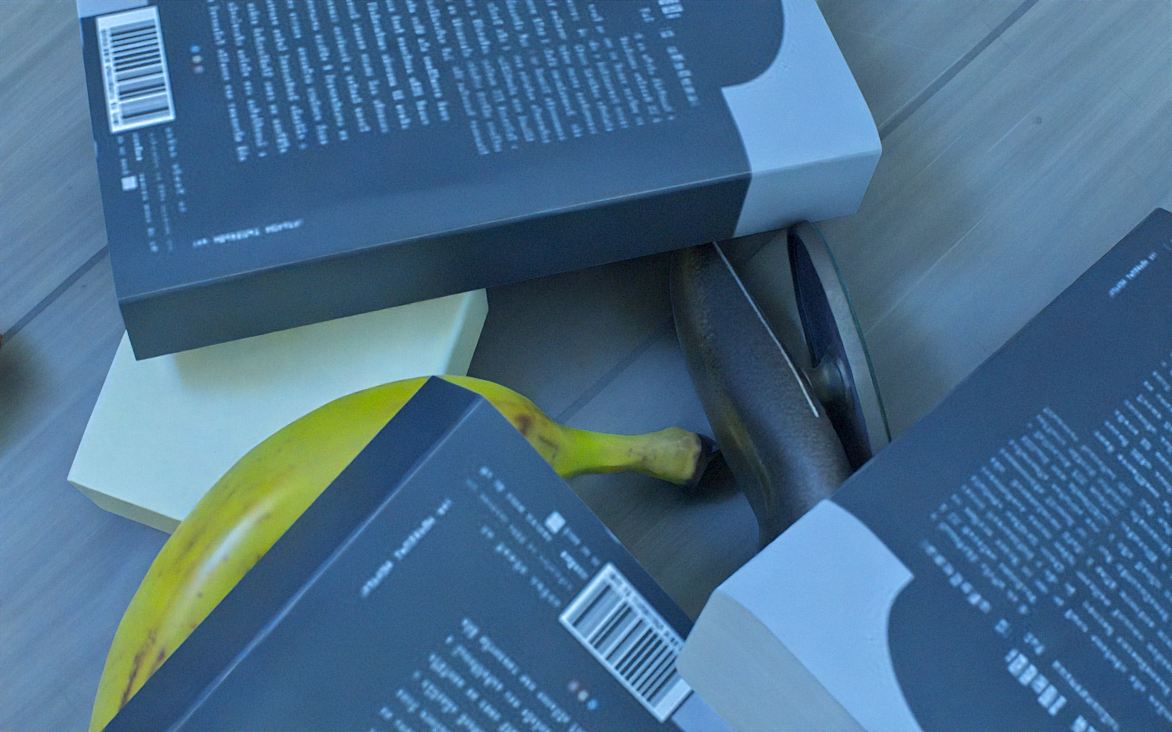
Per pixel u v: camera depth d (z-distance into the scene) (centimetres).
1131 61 42.1
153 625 31.8
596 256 37.0
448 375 34.7
